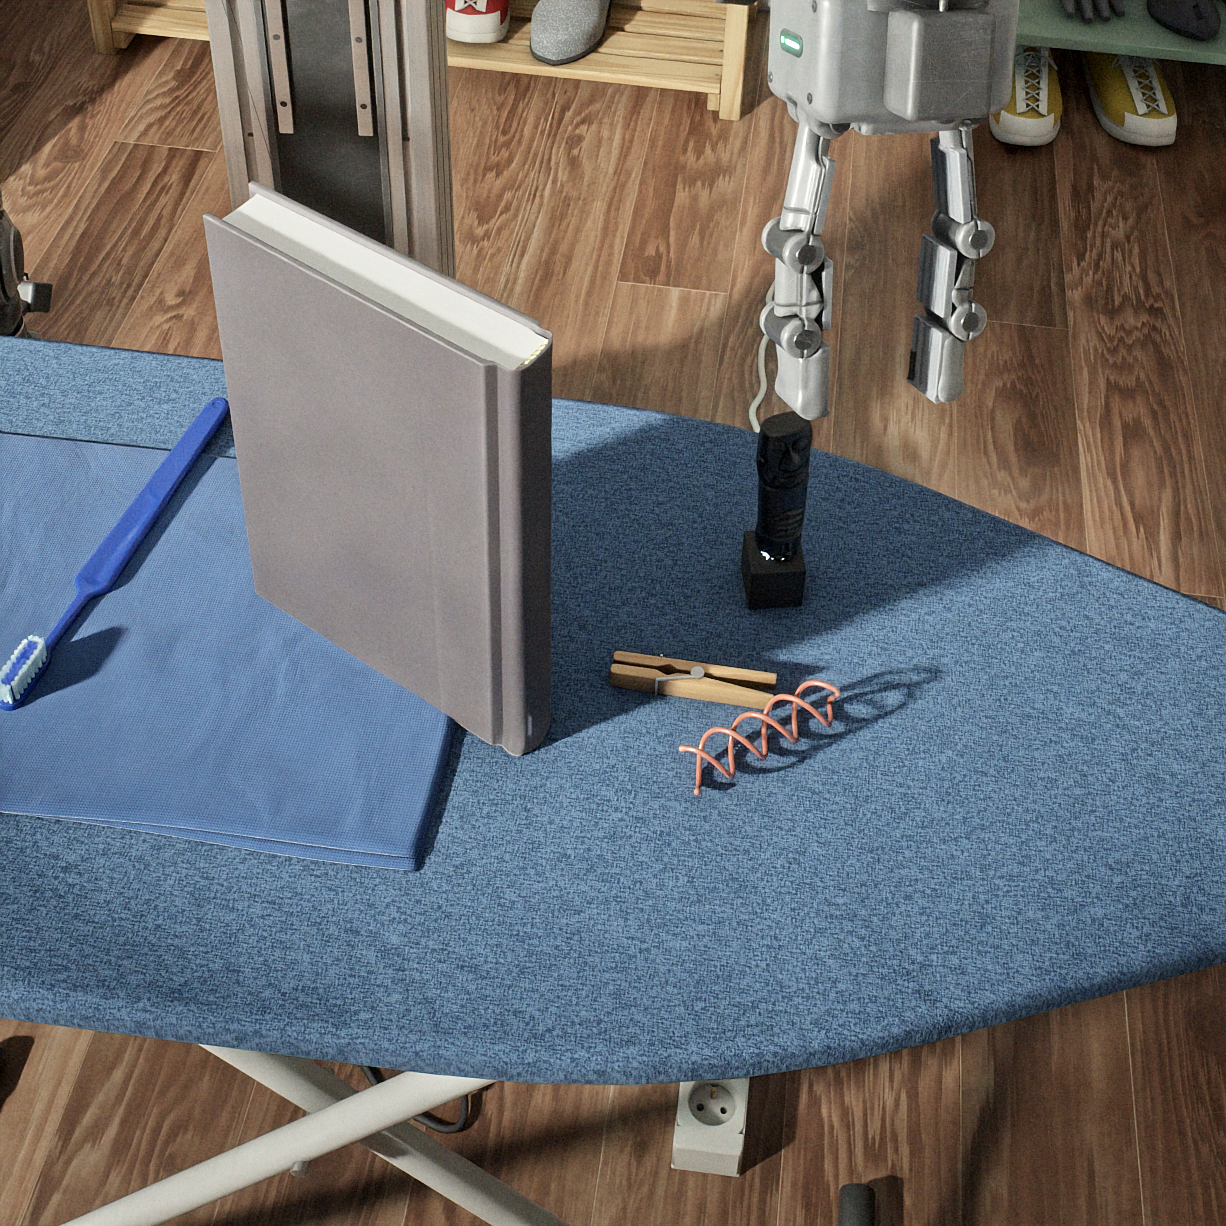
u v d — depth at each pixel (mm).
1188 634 828
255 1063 1037
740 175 2489
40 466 867
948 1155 1456
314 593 782
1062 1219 1422
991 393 2170
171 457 870
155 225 2332
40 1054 1479
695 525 864
